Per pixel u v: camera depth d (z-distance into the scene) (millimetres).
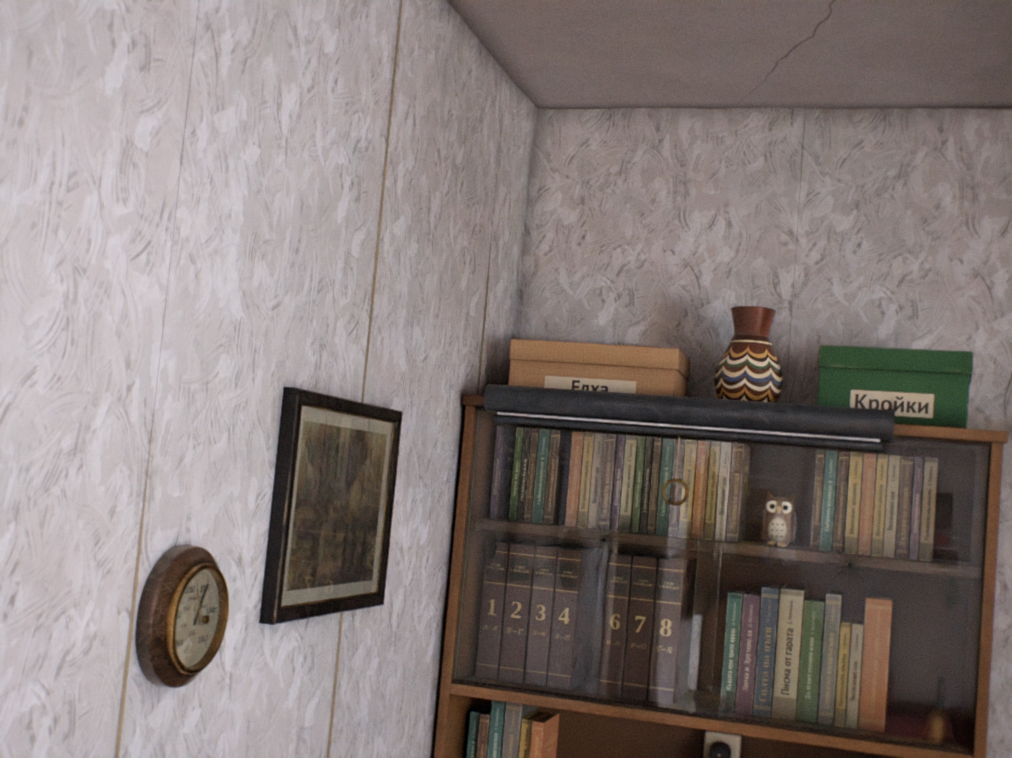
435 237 2029
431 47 1960
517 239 2481
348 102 1676
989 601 1929
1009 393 2242
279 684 1584
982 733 1913
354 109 1696
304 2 1534
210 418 1379
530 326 2507
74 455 1148
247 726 1508
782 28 2008
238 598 1467
